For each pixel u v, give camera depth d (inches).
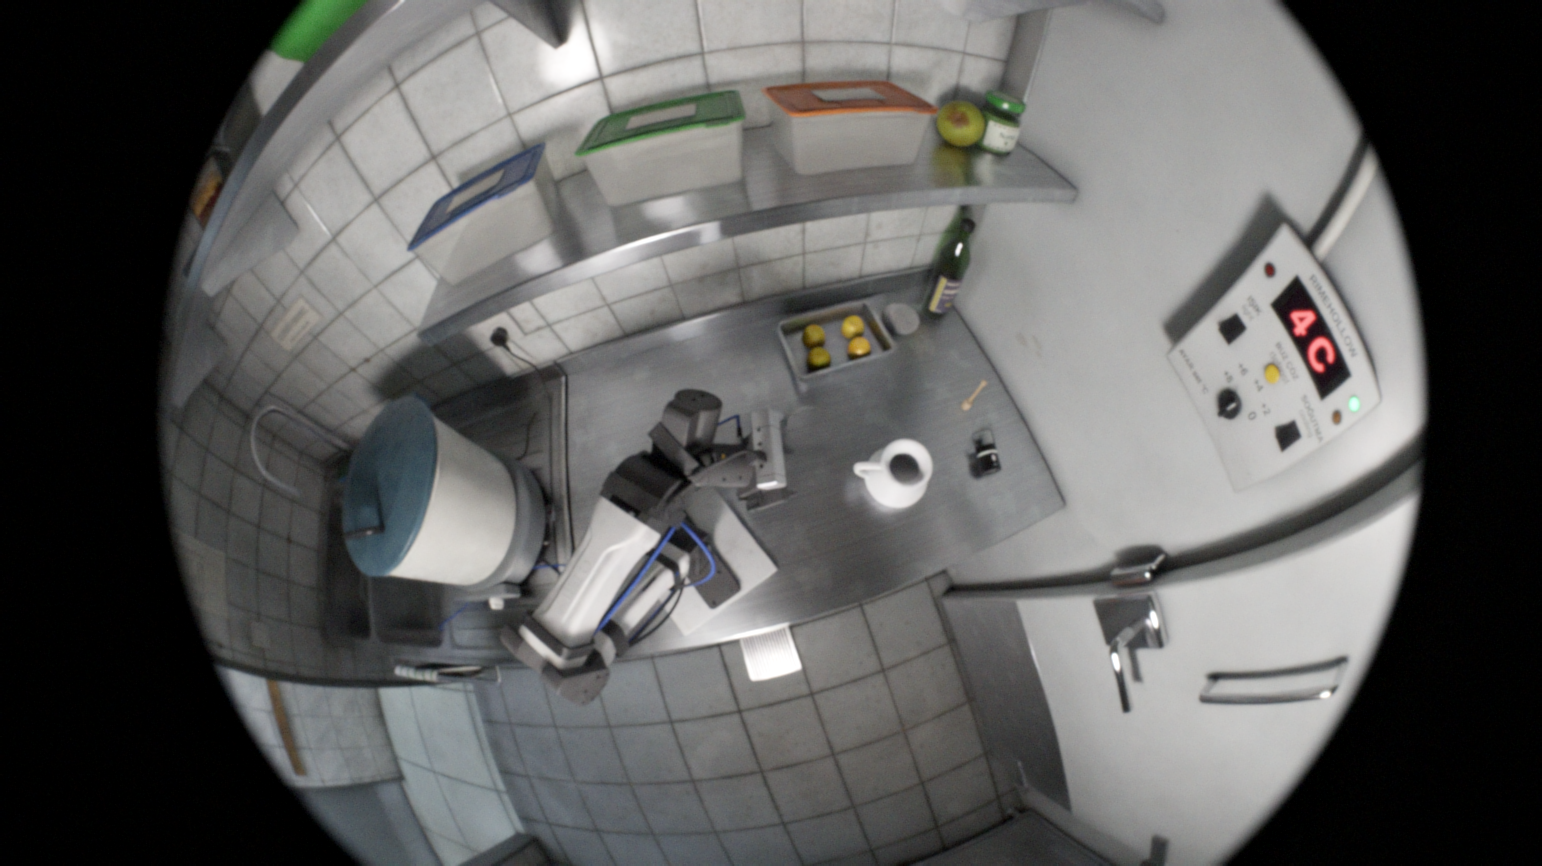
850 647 50.27
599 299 28.14
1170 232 12.18
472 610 22.51
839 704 45.79
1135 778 10.91
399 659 28.17
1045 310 24.52
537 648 10.33
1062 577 27.59
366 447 15.20
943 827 32.01
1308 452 5.05
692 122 12.90
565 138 16.20
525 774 34.76
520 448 30.17
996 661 36.49
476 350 26.88
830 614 52.96
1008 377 31.45
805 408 31.41
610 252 14.11
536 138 15.33
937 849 29.34
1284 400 6.42
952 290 31.62
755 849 31.70
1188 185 9.80
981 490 27.53
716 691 47.02
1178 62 6.07
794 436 30.24
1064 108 15.07
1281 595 5.27
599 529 13.10
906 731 42.75
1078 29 10.26
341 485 26.90
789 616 23.70
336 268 12.94
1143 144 11.28
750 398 31.98
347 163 8.50
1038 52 14.14
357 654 20.38
